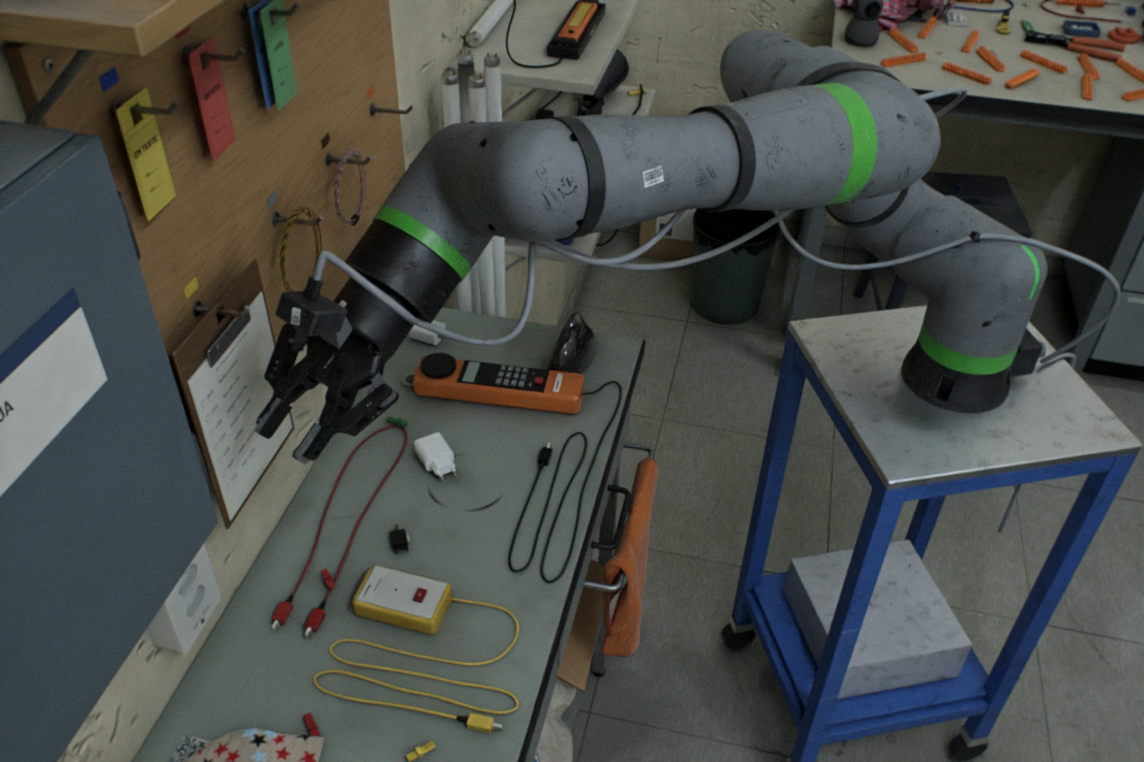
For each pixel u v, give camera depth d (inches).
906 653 70.15
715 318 119.16
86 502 26.66
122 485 28.13
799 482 100.07
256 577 47.47
